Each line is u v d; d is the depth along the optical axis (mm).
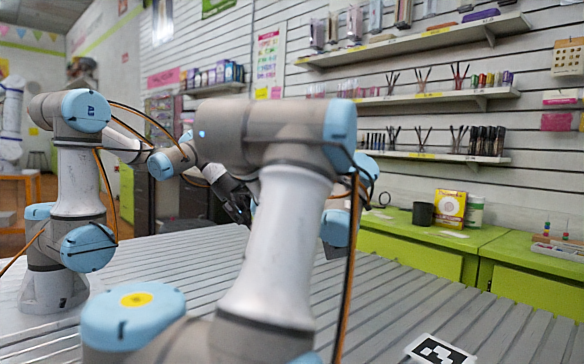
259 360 230
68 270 661
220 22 2884
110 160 5768
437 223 1301
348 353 600
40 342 571
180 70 3522
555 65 1118
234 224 1456
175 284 826
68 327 625
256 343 233
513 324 718
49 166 8521
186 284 834
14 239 3292
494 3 1337
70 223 554
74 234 547
